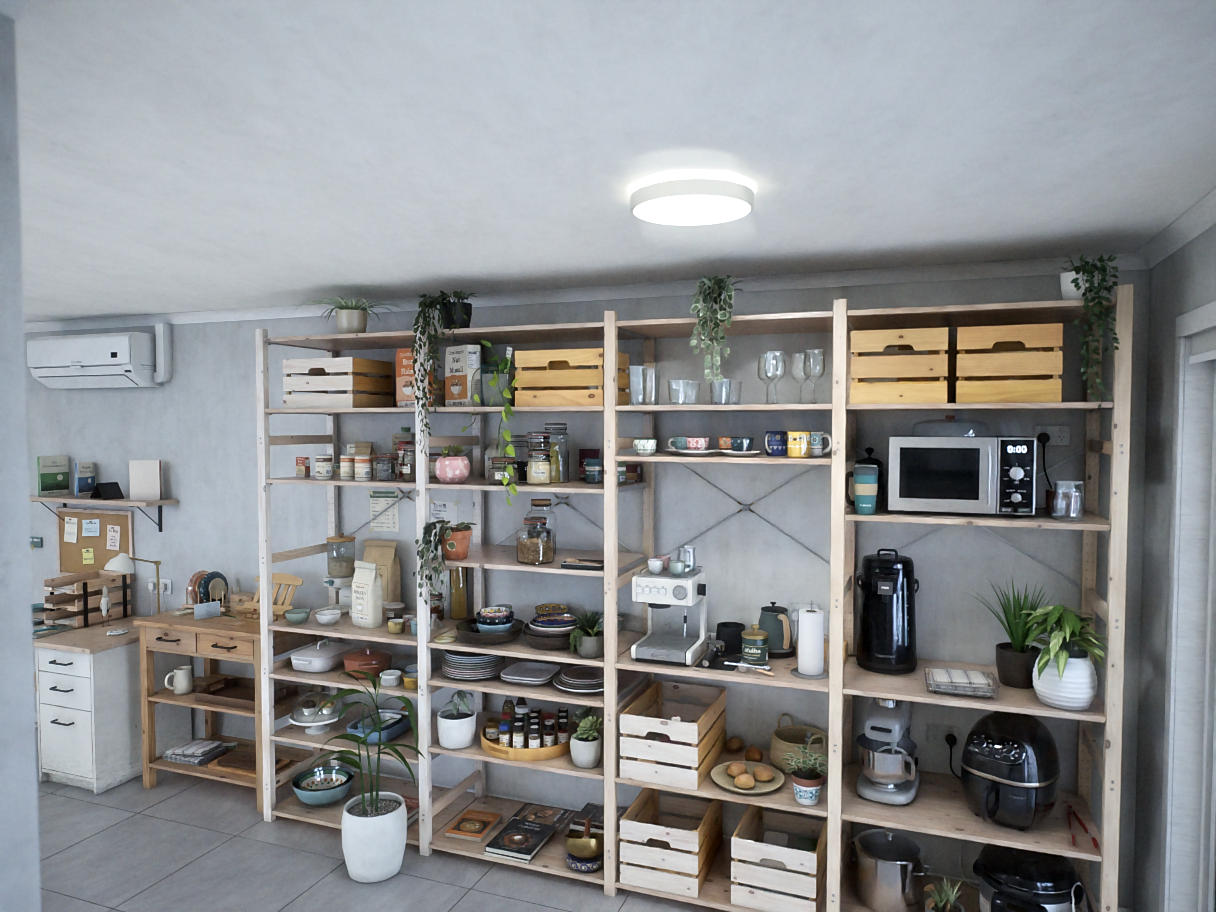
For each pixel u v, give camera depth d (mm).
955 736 3237
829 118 1651
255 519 4455
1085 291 2532
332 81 1474
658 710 3607
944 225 2539
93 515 4873
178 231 2623
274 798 3849
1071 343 3053
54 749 4203
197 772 4071
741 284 3464
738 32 1289
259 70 1428
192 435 4591
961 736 3240
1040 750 2772
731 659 3232
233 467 4495
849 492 3308
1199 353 2438
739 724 3554
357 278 3468
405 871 3412
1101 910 2633
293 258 3050
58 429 4965
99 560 4870
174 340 4610
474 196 2218
